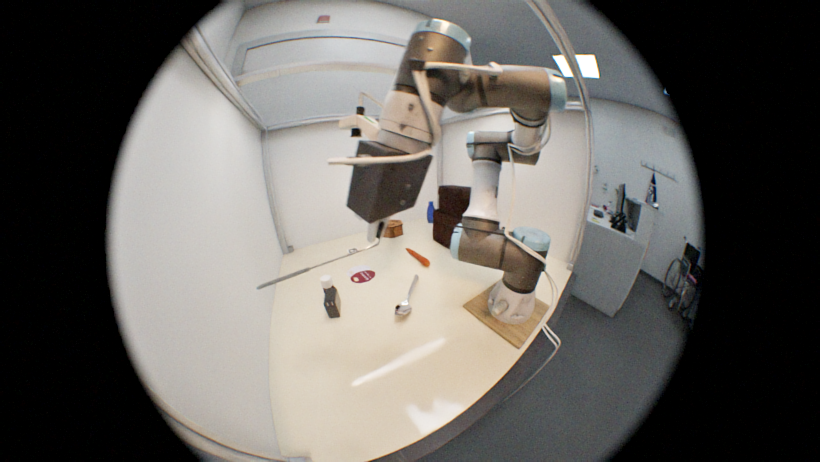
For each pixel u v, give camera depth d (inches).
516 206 27.96
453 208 25.92
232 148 10.44
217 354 4.29
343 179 32.67
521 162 12.33
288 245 30.79
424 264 23.74
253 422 3.36
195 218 5.38
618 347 16.95
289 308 16.61
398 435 6.07
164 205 2.37
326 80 25.77
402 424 6.82
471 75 5.29
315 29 16.49
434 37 3.23
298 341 12.65
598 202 62.13
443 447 15.62
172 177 2.74
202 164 5.71
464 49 3.66
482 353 11.34
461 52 3.73
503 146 12.04
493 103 6.30
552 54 24.96
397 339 13.61
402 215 42.56
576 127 13.31
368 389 9.27
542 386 21.77
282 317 15.17
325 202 32.34
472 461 11.41
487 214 13.26
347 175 32.81
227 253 9.34
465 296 18.04
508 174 27.51
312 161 28.26
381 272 23.53
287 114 25.11
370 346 12.93
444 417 7.07
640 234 17.77
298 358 10.96
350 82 28.55
